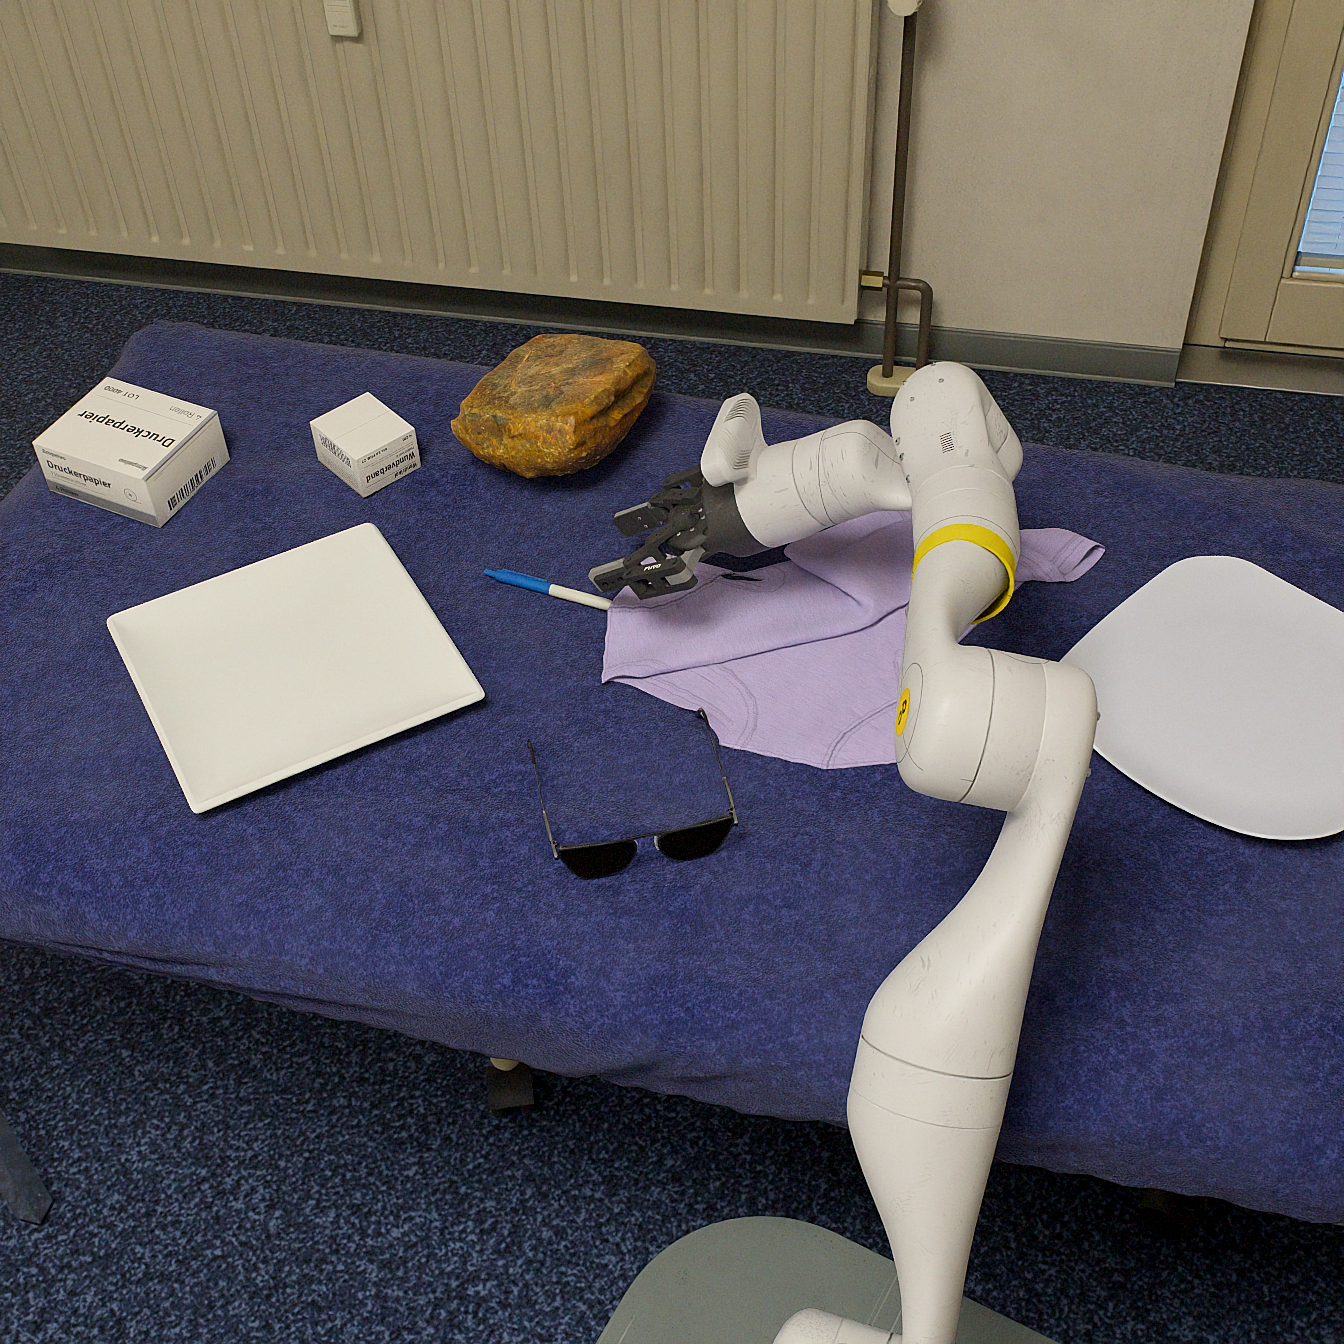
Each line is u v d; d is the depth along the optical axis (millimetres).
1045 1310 1752
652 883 1313
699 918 1293
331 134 2577
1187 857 1317
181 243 2773
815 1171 1860
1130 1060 1203
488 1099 1875
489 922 1296
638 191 2547
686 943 1279
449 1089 1940
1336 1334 1728
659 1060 1256
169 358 1777
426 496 1621
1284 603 1476
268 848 1345
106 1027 2008
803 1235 1495
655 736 1410
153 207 2735
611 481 1627
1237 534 1552
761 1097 1261
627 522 1496
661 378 2788
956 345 2759
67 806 1380
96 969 2062
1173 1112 1176
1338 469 2590
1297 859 1313
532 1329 1755
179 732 1408
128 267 2983
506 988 1266
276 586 1527
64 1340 1764
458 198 2612
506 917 1298
